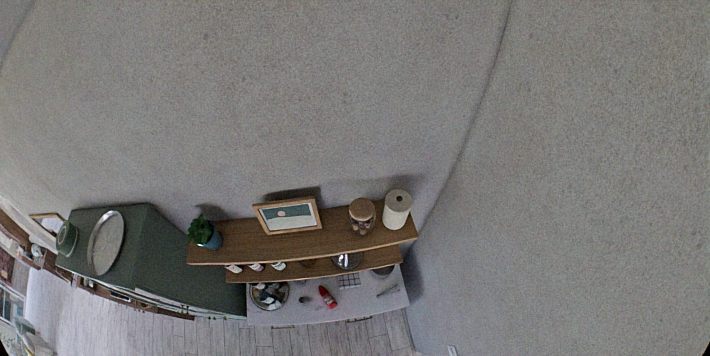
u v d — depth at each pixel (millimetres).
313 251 829
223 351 1612
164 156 567
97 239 548
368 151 732
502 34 467
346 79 522
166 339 1525
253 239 855
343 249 835
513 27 421
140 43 309
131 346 1258
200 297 911
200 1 303
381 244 845
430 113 652
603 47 201
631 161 187
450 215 968
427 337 1363
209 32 359
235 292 1318
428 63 521
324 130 632
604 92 228
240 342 1722
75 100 299
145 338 1429
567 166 351
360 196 934
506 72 499
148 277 594
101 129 409
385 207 815
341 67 496
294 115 573
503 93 532
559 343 289
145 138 496
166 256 757
